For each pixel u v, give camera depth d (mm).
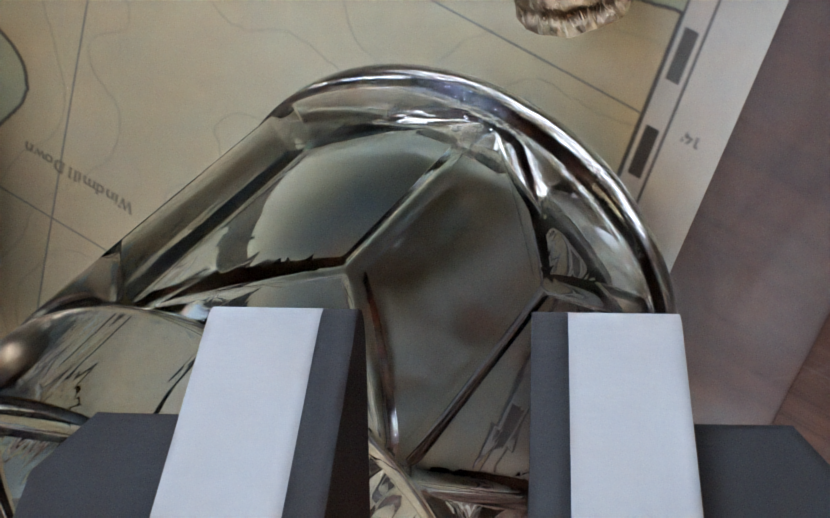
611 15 287
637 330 93
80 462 92
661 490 82
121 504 89
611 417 87
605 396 88
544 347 92
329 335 93
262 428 86
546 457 84
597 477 83
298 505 81
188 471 84
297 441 86
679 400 88
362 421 99
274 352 92
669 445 85
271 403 88
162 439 93
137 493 89
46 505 89
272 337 93
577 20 288
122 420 95
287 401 88
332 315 95
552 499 82
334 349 92
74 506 89
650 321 94
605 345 92
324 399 88
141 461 92
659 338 93
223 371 91
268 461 84
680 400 88
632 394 88
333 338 93
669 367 90
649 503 81
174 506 81
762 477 90
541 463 84
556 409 88
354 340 94
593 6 287
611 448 85
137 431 94
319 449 85
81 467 91
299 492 82
